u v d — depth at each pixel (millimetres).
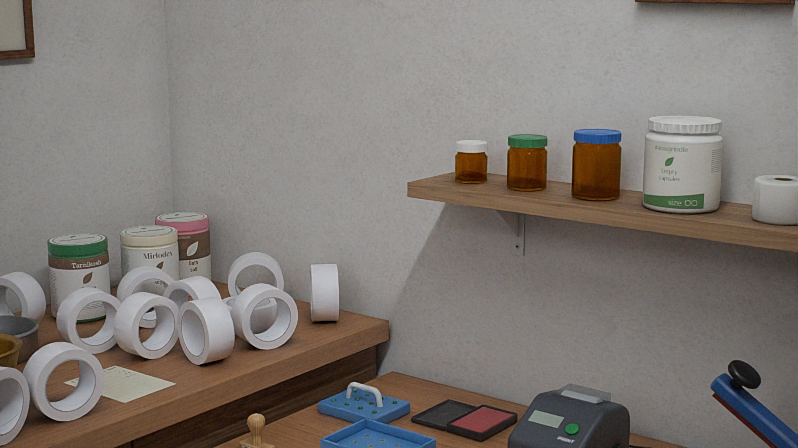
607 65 1832
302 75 2237
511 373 2046
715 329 1792
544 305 1980
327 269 2140
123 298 2097
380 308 2211
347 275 2250
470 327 2085
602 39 1830
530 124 1938
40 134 2243
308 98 2237
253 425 1788
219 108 2394
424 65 2053
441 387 2108
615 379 1917
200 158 2455
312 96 2230
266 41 2281
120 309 1939
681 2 1719
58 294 2151
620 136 1747
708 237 1604
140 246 2198
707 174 1643
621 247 1870
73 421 1682
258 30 2289
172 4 2431
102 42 2332
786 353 1728
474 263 2057
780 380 1741
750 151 1711
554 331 1976
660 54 1774
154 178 2484
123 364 1930
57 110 2267
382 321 2170
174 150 2502
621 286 1882
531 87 1925
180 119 2474
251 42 2307
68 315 1947
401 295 2173
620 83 1824
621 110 1830
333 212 2245
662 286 1836
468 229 2052
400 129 2110
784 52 1657
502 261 2019
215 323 1891
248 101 2339
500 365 2058
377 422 1822
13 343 1743
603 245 1890
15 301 2246
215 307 1909
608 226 1878
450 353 2124
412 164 2106
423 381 2139
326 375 2097
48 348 1680
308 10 2200
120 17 2359
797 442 1508
